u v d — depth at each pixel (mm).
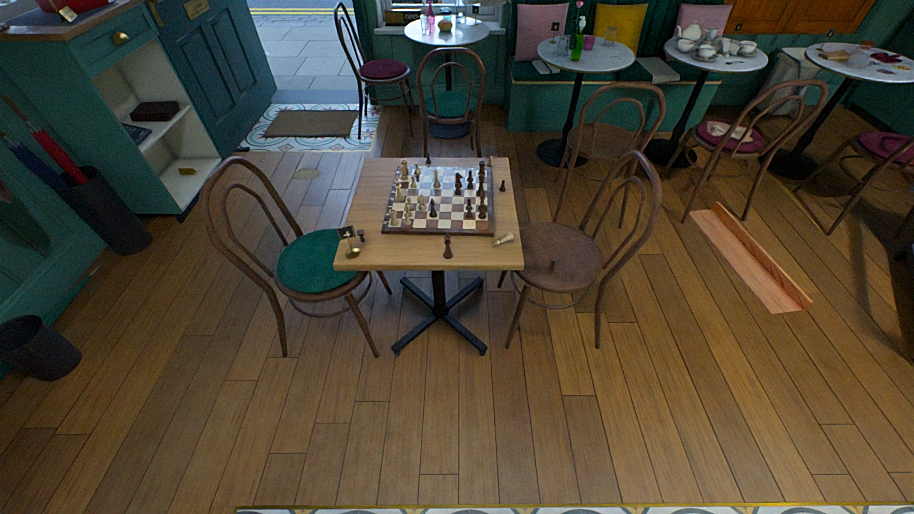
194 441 1541
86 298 2019
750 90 3426
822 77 3365
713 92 2948
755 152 2152
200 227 2390
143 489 1427
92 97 1820
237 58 2981
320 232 1673
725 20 2825
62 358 1689
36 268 1917
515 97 2967
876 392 1684
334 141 3076
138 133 2147
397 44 3148
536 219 2448
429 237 1278
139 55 2228
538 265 1580
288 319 1933
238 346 1830
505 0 2858
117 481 1444
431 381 1713
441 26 2618
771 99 3214
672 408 1635
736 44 2500
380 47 3164
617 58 2329
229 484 1438
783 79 3100
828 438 1554
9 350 1637
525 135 3145
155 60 2248
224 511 1380
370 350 1817
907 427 1583
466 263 1200
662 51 3083
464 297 1977
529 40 2878
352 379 1719
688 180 2733
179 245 2284
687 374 1740
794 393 1680
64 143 2054
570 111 2693
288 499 1405
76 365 1754
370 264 1197
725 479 1454
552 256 1616
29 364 1596
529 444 1536
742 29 3051
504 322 1924
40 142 1837
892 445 1536
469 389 1689
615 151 2163
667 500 1406
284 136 3116
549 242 1672
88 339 1853
